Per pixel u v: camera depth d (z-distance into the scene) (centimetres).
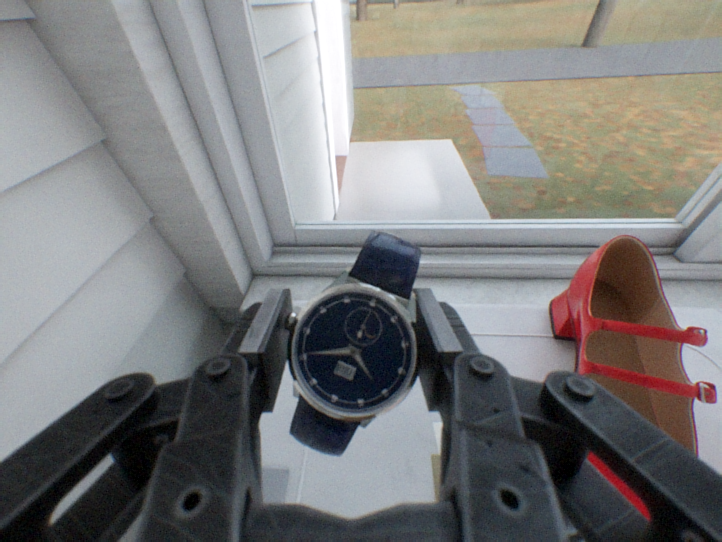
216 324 55.6
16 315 24.3
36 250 26.0
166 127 31.0
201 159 37.0
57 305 27.3
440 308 9.3
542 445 6.3
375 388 9.1
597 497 6.1
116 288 34.2
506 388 6.2
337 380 9.2
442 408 7.6
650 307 25.0
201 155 37.0
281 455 23.6
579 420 5.6
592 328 22.7
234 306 51.0
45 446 5.1
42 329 26.9
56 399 27.6
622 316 27.0
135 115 30.3
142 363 38.1
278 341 9.0
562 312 29.5
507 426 5.4
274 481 22.0
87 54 27.0
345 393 9.2
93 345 31.2
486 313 32.9
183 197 36.7
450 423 7.2
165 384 7.0
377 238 10.4
